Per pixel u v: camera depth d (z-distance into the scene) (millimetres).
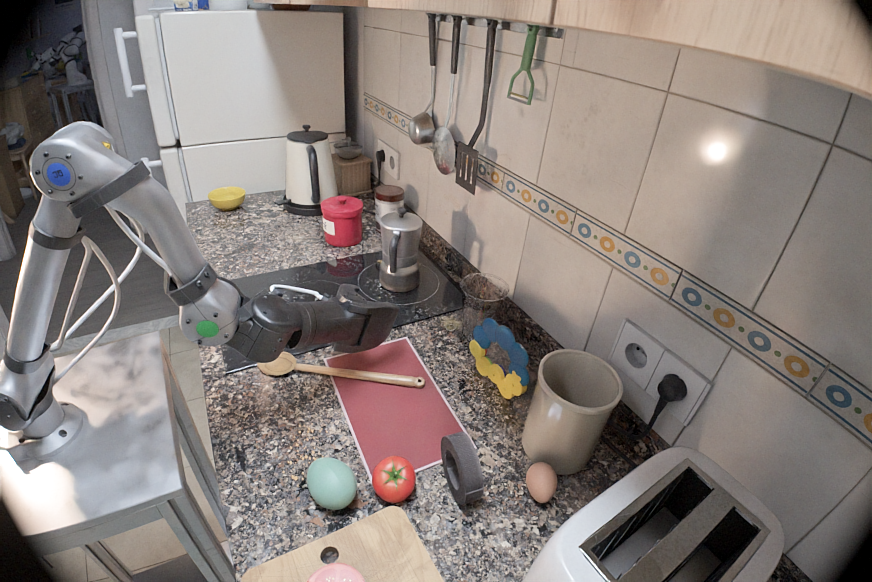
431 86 983
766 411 472
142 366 684
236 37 1137
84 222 2945
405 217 908
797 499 448
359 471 597
